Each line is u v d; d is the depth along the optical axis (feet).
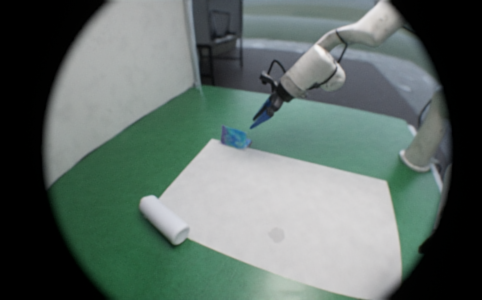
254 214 1.537
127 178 1.833
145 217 1.490
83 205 1.540
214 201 1.636
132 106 2.650
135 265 1.179
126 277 1.106
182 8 2.994
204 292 1.077
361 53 23.628
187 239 1.358
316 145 2.298
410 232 1.345
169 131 2.534
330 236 1.375
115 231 1.371
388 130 2.613
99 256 1.194
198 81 3.903
